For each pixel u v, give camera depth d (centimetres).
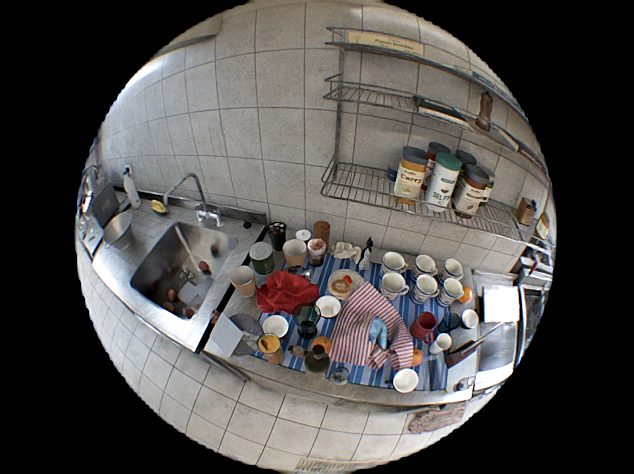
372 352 73.6
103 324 138.1
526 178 64.3
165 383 121.3
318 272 105.0
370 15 45.8
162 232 120.0
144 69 68.0
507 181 70.8
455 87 56.4
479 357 72.7
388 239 113.2
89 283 169.1
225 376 138.0
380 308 89.5
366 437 105.1
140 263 102.3
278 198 114.8
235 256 109.3
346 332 80.2
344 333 80.5
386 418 115.9
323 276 103.5
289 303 91.5
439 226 98.7
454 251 105.5
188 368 137.2
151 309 83.9
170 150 110.5
